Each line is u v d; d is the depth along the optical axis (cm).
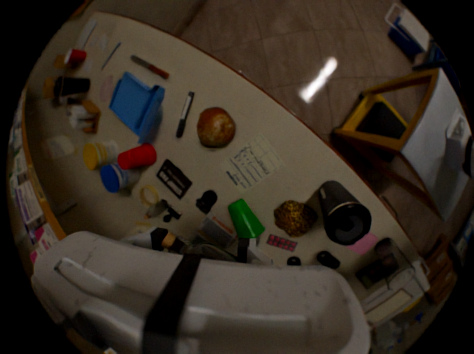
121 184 48.6
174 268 8.5
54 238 20.2
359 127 87.7
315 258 49.5
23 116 20.4
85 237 9.5
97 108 52.6
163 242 13.4
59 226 21.2
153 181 55.8
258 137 42.3
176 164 51.1
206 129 38.6
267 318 6.0
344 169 39.4
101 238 10.0
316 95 110.4
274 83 115.0
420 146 33.4
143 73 44.2
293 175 43.2
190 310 6.2
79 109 46.6
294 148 41.1
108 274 6.9
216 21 107.1
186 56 39.8
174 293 5.8
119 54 43.8
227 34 109.6
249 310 6.2
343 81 101.7
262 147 42.8
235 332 5.3
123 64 44.7
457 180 29.7
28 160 20.3
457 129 23.5
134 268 7.9
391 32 68.2
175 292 5.8
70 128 58.6
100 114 53.5
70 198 41.7
